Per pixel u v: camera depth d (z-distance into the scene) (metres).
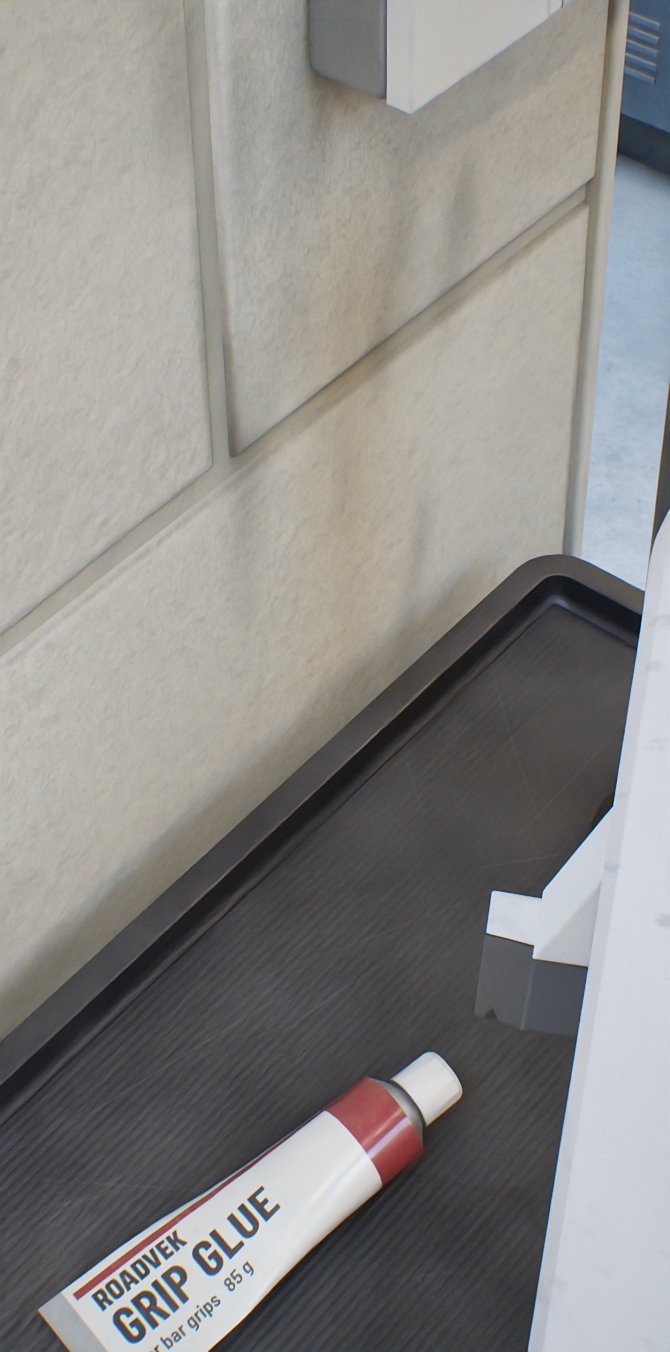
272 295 0.722
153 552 0.738
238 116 0.665
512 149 0.803
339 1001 0.769
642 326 2.650
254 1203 0.694
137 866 0.822
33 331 0.637
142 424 0.700
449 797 0.832
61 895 0.789
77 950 0.815
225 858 0.796
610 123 0.843
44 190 0.614
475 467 0.894
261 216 0.698
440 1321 0.686
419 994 0.770
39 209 0.615
